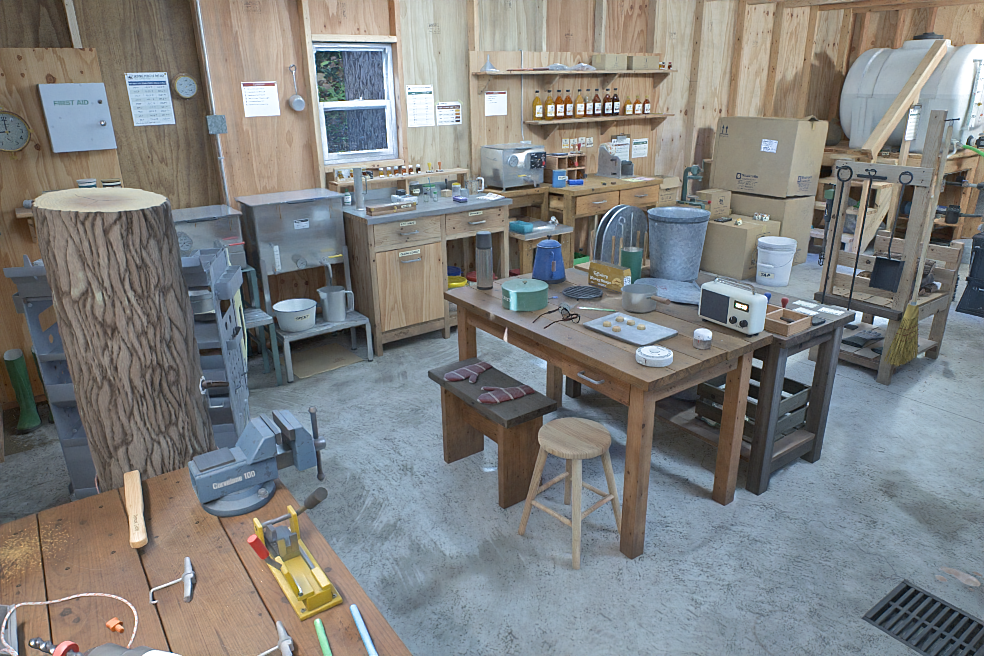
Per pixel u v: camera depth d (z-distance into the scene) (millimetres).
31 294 2344
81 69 3415
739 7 6317
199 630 981
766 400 2649
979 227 4768
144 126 3746
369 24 4328
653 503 2752
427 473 2995
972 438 3188
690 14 5991
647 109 5664
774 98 6909
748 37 6539
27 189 3422
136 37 3605
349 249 4282
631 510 2367
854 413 3449
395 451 3178
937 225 6486
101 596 1050
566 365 2484
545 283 2845
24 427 3382
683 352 2329
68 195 1338
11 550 1158
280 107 4149
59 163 3472
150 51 3661
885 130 5768
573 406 3583
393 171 4719
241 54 3934
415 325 4379
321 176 4335
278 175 4258
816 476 2913
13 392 3638
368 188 4644
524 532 2577
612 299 2902
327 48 4234
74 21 3357
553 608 2214
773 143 5777
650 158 6060
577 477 2336
